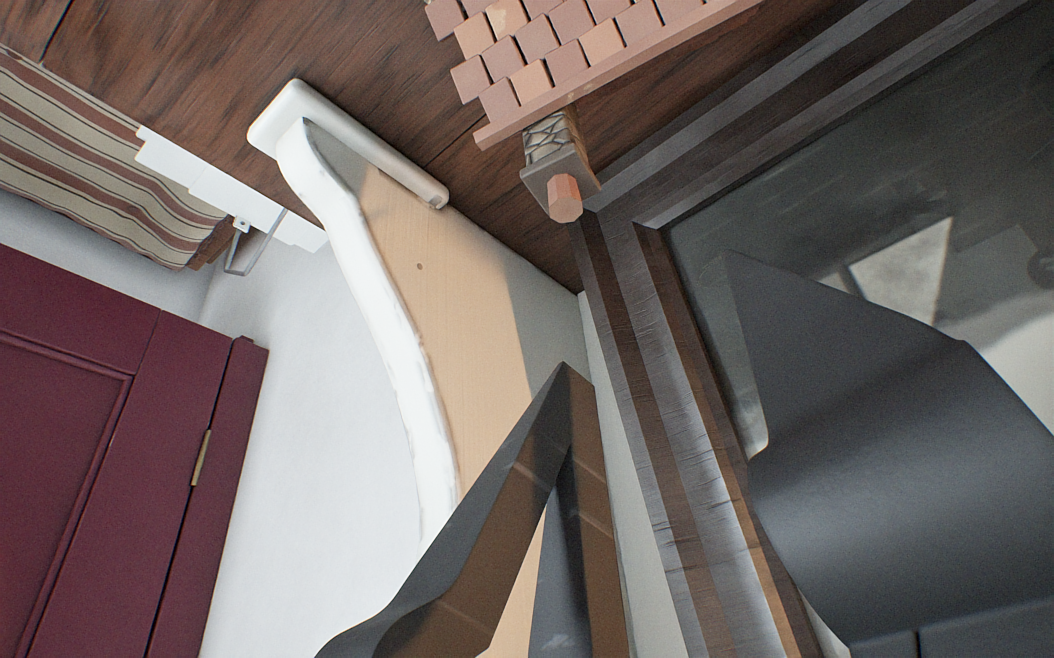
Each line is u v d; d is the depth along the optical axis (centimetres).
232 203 56.8
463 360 25.3
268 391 72.5
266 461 64.6
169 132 26.6
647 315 25.8
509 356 28.1
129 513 57.4
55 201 89.7
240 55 23.7
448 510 21.4
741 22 17.3
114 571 54.4
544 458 11.4
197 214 93.1
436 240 27.9
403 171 27.5
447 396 23.4
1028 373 17.9
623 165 28.1
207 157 27.8
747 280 9.4
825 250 22.8
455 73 15.1
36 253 92.2
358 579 45.5
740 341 23.9
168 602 56.4
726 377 23.8
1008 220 19.3
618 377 24.8
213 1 22.1
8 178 85.9
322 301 73.4
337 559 48.4
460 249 29.2
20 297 58.9
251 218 58.4
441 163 28.6
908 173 21.7
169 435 63.5
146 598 55.2
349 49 23.9
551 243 33.4
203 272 112.9
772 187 24.9
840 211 22.8
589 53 14.0
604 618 10.6
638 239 27.2
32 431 55.4
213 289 109.6
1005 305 18.7
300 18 22.8
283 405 67.9
